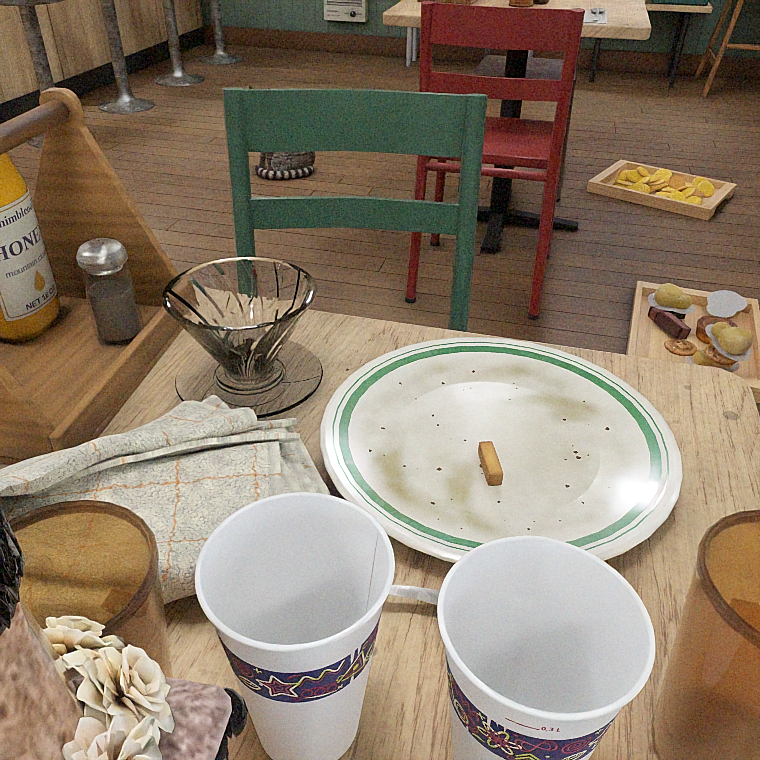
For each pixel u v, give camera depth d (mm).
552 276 2393
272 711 302
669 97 4293
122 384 563
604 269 2440
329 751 333
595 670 310
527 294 2290
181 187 3010
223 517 419
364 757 347
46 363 602
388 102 1072
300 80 4536
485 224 2739
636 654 276
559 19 1709
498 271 2419
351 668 292
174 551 397
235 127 1077
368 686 377
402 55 5119
